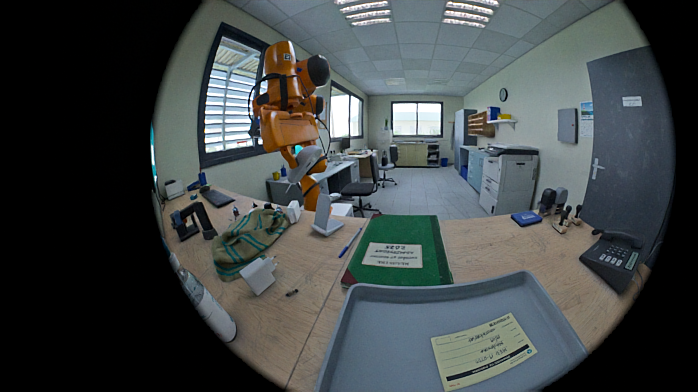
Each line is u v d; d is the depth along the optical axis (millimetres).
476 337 128
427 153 6160
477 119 3846
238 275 145
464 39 1906
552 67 1381
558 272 207
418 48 2316
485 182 2371
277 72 232
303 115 324
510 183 1919
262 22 814
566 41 963
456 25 1575
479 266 304
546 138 1758
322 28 1431
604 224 610
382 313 190
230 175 875
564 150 1410
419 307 207
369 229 439
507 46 1843
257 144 1269
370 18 1429
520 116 2385
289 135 257
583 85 947
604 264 119
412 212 2459
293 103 282
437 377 66
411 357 105
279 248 301
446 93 5494
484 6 1095
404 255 335
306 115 333
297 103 295
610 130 616
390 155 3494
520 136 2434
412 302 218
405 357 105
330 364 63
